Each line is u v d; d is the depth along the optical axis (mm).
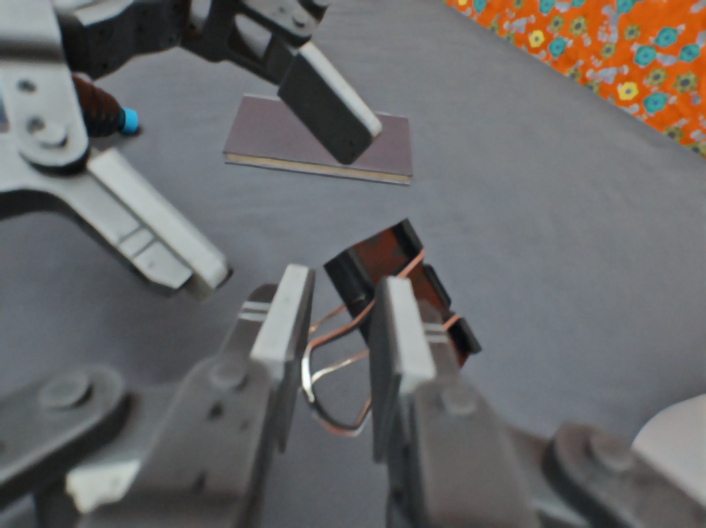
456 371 67
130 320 281
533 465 51
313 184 387
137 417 50
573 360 306
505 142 470
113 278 299
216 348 277
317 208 369
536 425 272
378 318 87
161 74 466
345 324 300
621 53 526
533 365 299
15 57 75
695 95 484
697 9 448
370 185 396
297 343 64
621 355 314
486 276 345
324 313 304
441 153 442
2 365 253
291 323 68
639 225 411
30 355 258
